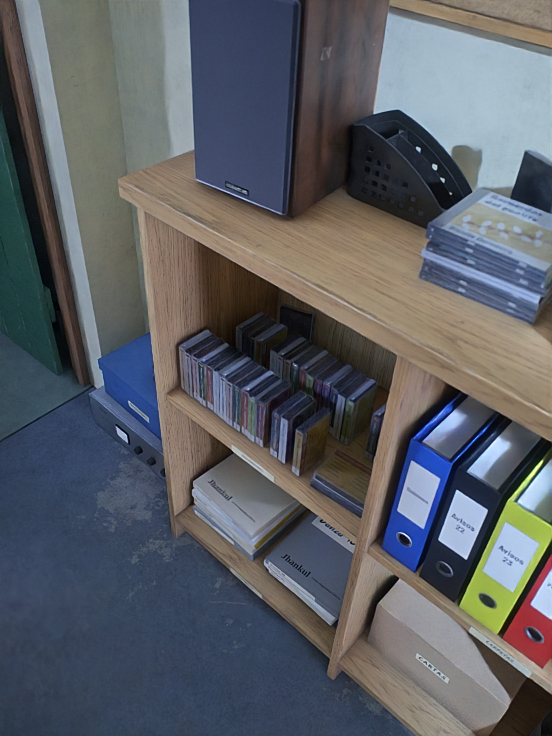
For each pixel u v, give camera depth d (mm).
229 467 1479
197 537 1454
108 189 1523
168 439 1319
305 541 1389
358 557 1029
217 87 818
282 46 733
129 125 1447
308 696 1297
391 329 718
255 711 1272
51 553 1506
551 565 778
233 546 1439
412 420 864
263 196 867
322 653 1361
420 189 849
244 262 838
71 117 1363
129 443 1697
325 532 1408
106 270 1639
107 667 1322
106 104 1410
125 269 1686
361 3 784
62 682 1297
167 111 1336
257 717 1264
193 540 1547
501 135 885
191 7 779
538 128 847
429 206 852
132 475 1680
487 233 733
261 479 1458
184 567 1494
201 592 1450
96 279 1629
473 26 824
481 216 761
